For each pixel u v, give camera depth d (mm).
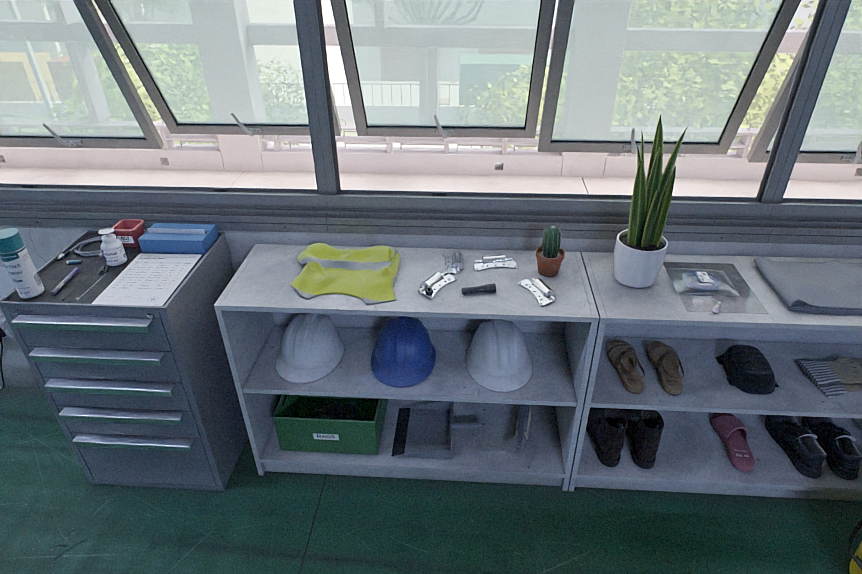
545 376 1931
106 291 1719
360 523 1954
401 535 1915
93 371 1787
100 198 2035
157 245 1900
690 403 1819
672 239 1924
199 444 1940
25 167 3482
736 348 1940
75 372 1795
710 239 1914
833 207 1864
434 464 2049
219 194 1993
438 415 2244
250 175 3337
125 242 1936
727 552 1852
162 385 1786
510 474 2026
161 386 1782
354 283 1782
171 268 1827
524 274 1835
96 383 1797
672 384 1864
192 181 3272
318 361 1945
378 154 3281
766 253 1934
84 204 2048
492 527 1936
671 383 1868
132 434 1936
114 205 2042
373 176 3305
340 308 1688
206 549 1880
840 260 1887
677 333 2087
